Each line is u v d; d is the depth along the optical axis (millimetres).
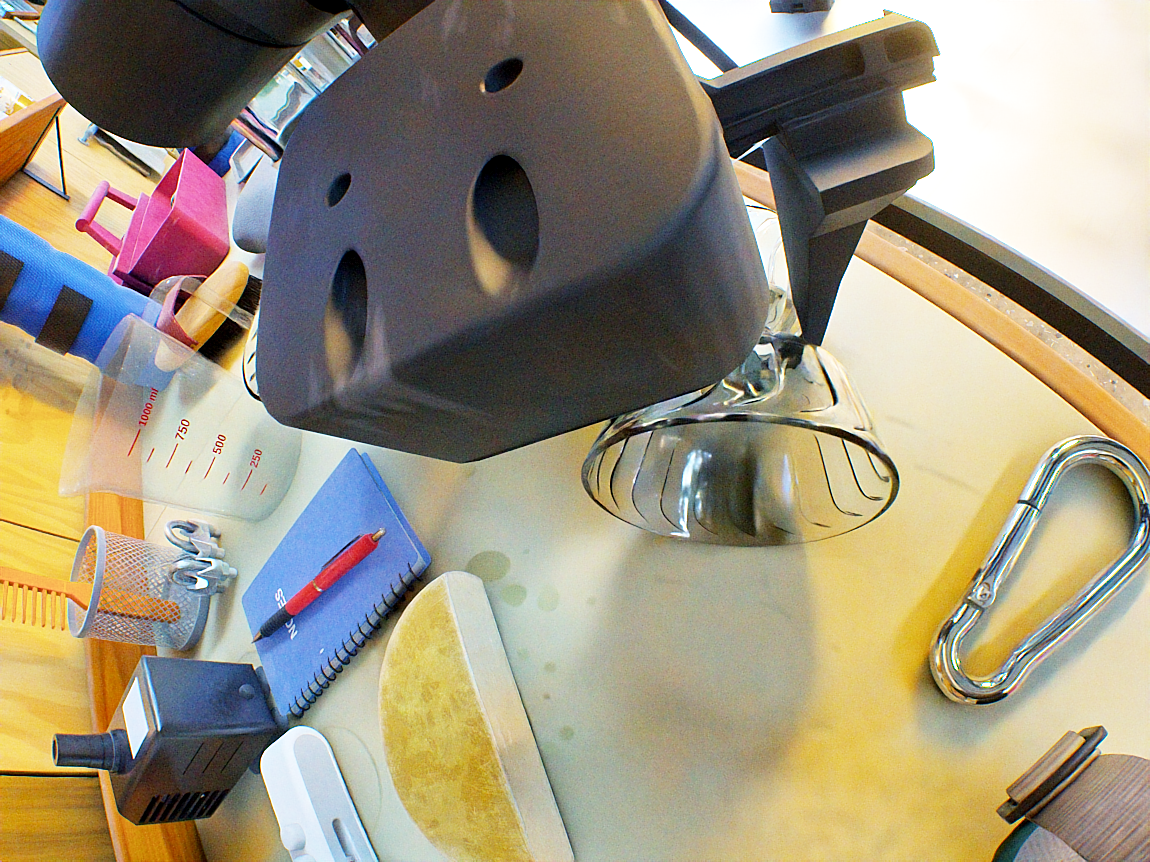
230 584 351
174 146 98
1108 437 131
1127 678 108
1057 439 148
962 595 145
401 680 212
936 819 126
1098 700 112
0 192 570
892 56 88
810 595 178
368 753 242
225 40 75
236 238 512
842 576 174
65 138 898
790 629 177
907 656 153
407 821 217
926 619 154
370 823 226
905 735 143
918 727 142
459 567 256
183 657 357
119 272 536
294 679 269
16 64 857
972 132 232
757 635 182
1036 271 199
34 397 449
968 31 251
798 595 180
